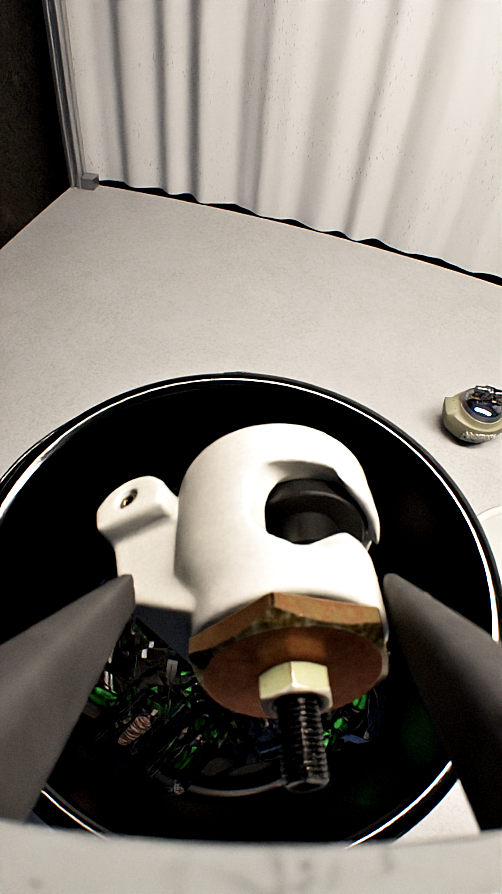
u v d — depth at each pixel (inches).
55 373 29.70
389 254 38.11
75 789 9.76
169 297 33.86
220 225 38.94
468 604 12.30
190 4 29.33
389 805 9.30
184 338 31.78
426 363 31.79
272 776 17.30
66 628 4.46
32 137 43.30
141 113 36.60
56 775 9.68
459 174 32.82
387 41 27.54
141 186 41.72
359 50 28.39
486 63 26.71
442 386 30.79
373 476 15.38
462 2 24.36
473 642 4.02
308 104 32.51
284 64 30.38
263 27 29.06
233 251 37.08
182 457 16.82
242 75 32.50
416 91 29.73
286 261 36.73
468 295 36.02
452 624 4.47
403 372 31.23
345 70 29.50
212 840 10.02
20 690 3.34
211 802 15.78
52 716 3.70
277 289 34.88
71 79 34.53
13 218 51.76
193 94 34.28
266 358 31.19
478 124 29.85
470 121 29.77
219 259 36.45
